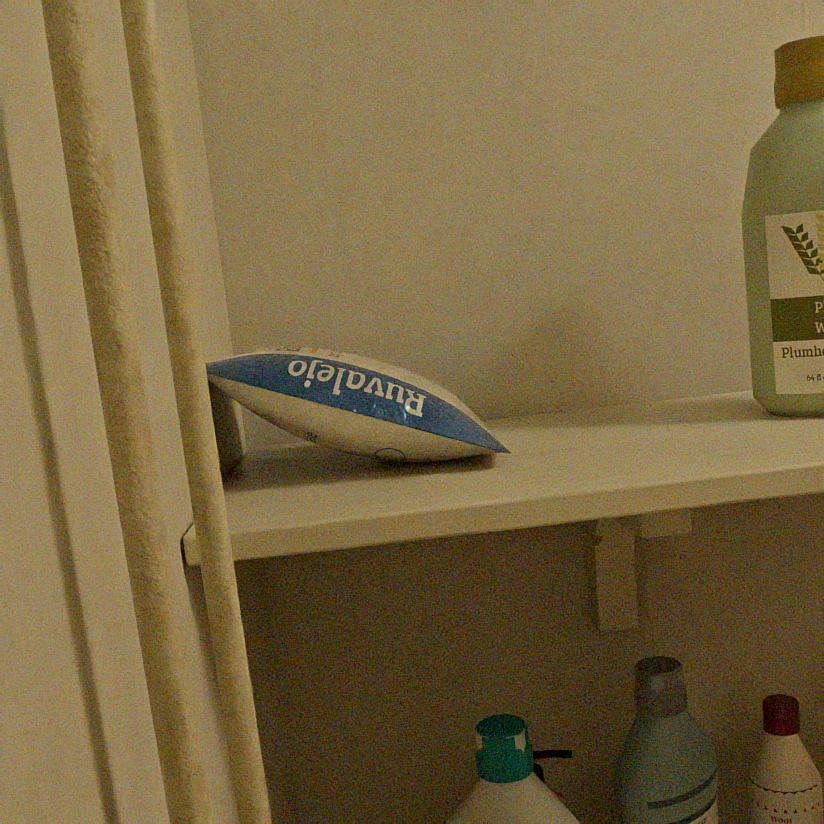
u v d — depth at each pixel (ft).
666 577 3.001
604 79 2.790
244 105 2.773
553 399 2.915
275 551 1.945
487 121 2.798
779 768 2.734
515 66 2.779
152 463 1.274
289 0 2.737
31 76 1.373
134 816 1.454
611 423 2.628
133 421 1.252
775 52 2.386
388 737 3.048
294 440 2.910
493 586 2.990
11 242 1.232
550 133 2.807
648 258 2.864
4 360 1.168
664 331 2.896
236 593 1.745
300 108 2.779
